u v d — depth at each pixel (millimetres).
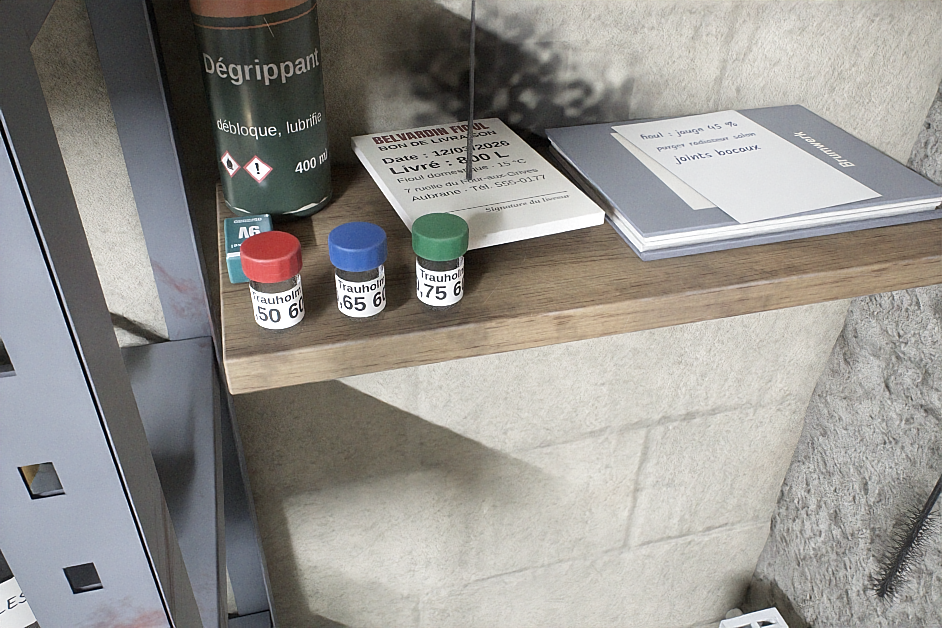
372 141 511
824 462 842
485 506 801
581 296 414
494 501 800
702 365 763
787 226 466
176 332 571
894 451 742
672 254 446
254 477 688
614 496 851
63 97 470
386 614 861
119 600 232
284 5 401
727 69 582
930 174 662
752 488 912
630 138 544
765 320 751
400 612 866
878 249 460
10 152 152
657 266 440
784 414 847
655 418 792
